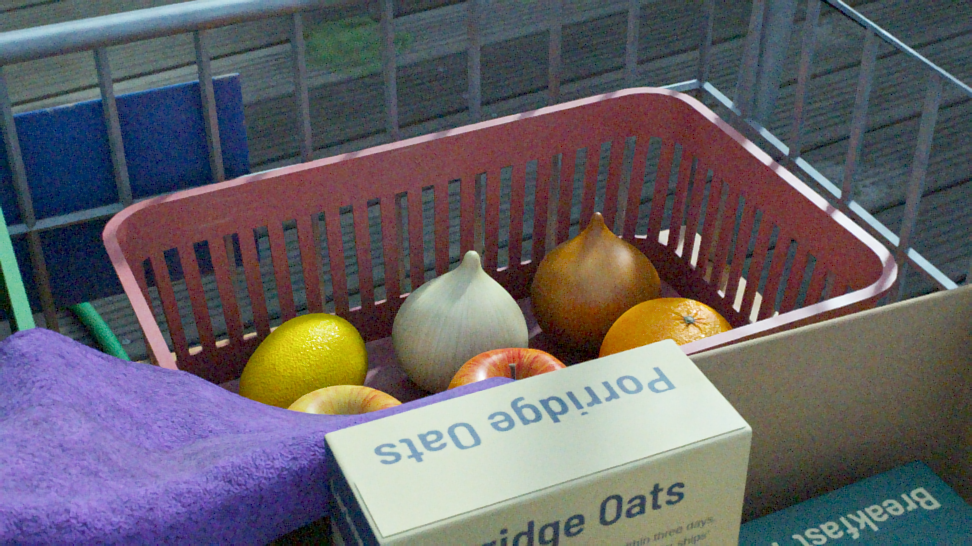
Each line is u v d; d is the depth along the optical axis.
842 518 0.596
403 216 1.615
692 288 0.840
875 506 0.602
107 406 0.554
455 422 0.471
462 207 0.805
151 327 0.639
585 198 0.840
